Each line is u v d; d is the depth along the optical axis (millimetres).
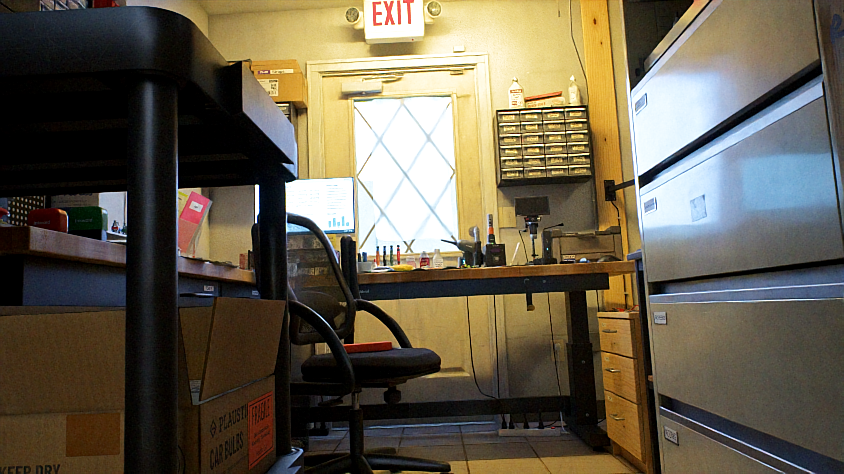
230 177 907
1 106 628
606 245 2999
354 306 2511
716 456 1376
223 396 617
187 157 785
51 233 999
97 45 491
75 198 1849
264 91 686
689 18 1497
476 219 3573
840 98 789
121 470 550
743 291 1219
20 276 977
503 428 3080
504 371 3420
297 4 3651
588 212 3532
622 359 2354
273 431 793
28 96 629
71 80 522
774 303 1110
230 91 615
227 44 3703
